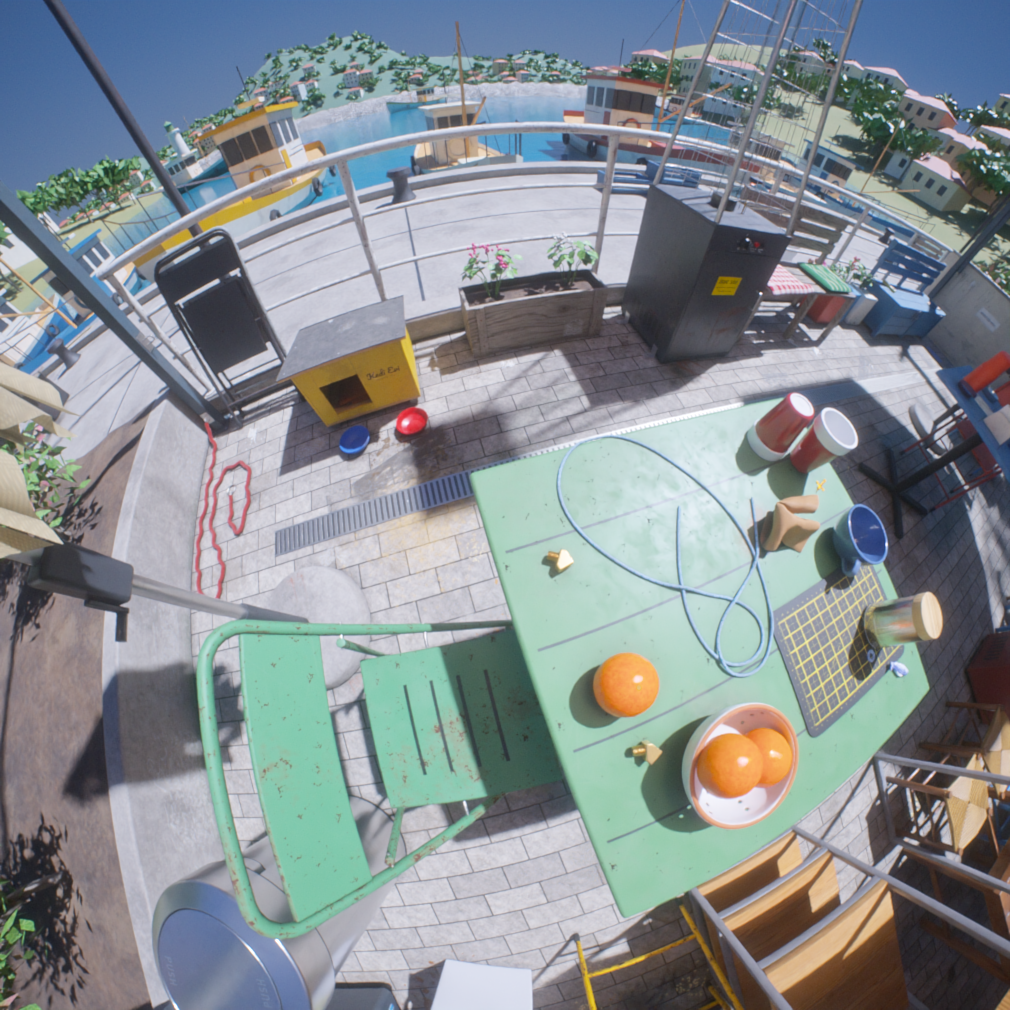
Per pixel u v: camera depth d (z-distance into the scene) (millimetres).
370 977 503
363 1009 379
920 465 1493
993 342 1662
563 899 709
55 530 752
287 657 393
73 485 968
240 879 177
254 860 371
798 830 714
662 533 477
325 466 1352
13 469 126
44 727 471
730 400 1569
